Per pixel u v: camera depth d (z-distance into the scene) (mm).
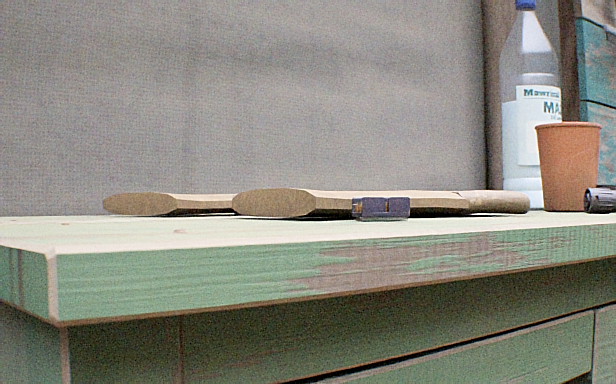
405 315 325
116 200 606
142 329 232
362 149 1148
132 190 878
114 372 224
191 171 937
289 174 1049
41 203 796
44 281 186
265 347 270
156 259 204
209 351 252
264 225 359
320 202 424
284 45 1033
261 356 269
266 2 1014
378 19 1173
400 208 416
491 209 520
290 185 1050
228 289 222
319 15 1083
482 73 1372
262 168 1016
